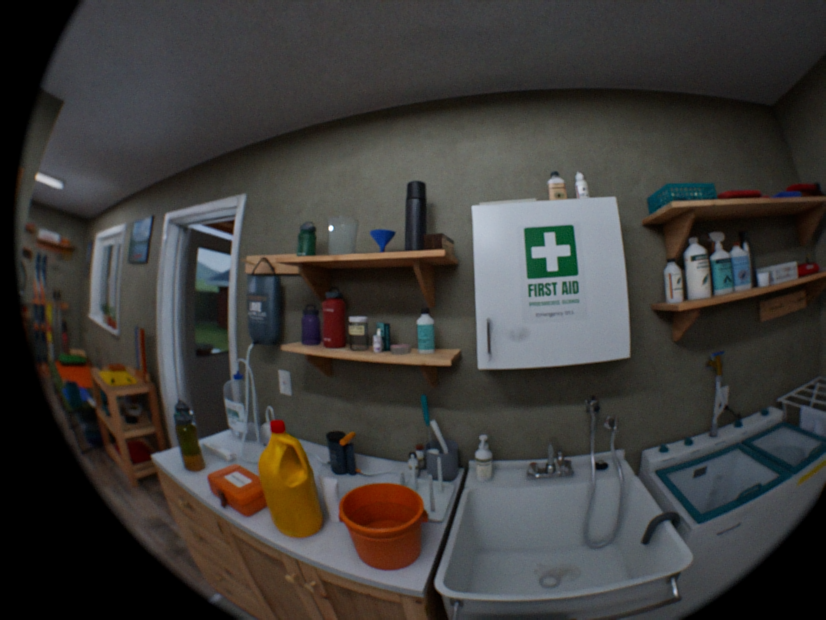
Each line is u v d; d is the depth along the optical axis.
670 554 0.303
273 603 0.305
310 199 1.249
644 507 0.515
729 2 0.532
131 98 0.754
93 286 1.741
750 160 0.945
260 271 1.195
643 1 0.659
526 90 1.189
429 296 0.986
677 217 0.856
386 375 1.027
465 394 0.968
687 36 0.751
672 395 0.829
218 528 0.392
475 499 0.731
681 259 0.935
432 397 0.983
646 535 0.400
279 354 1.115
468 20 0.826
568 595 0.263
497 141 1.156
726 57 0.784
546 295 0.841
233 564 0.351
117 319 1.444
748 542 0.258
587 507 0.659
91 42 0.359
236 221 1.302
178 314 1.473
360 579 0.328
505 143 1.149
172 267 1.476
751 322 0.813
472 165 1.150
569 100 1.147
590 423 0.815
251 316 1.046
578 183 0.969
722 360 0.812
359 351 0.930
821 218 0.727
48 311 1.207
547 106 1.156
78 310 1.784
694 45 0.783
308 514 0.458
